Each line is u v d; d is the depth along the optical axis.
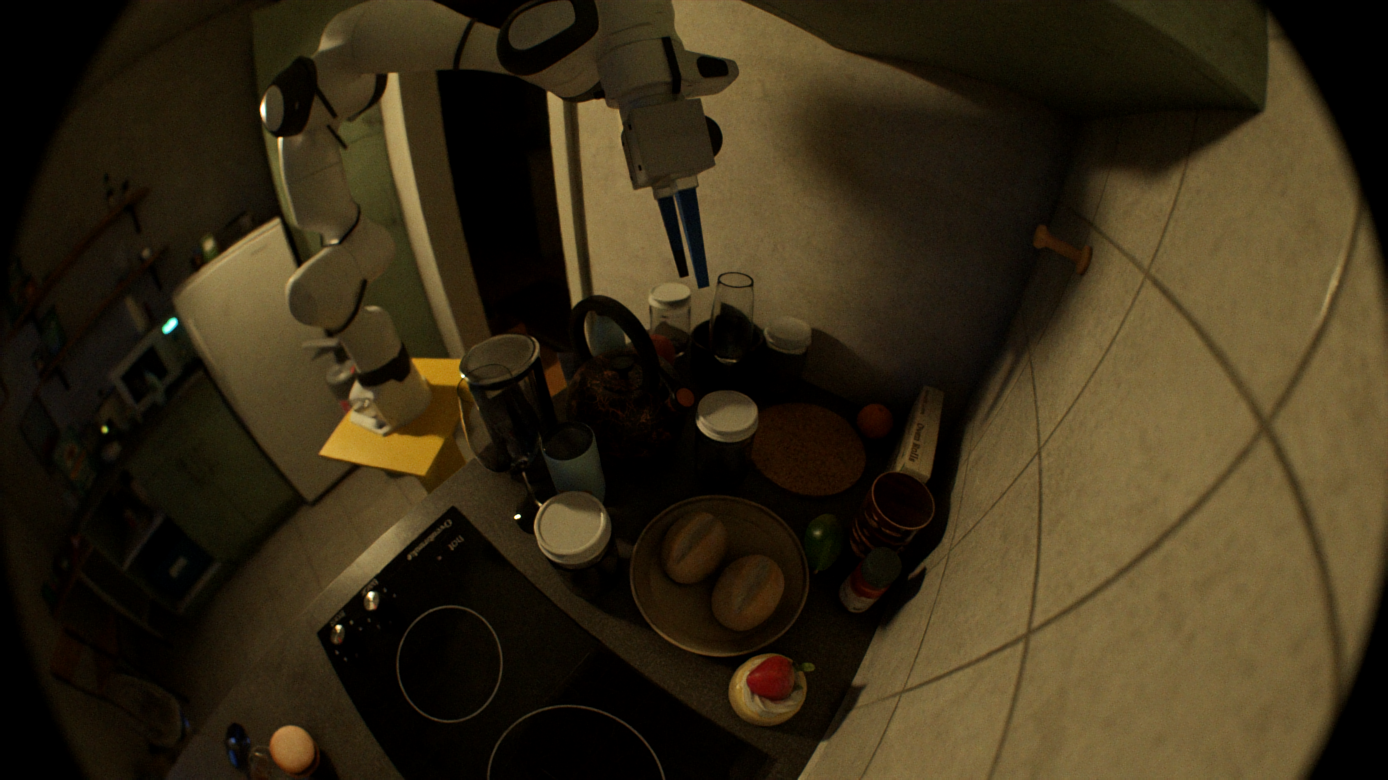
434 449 0.675
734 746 0.323
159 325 0.578
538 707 0.340
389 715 0.297
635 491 0.551
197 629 0.785
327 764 0.229
